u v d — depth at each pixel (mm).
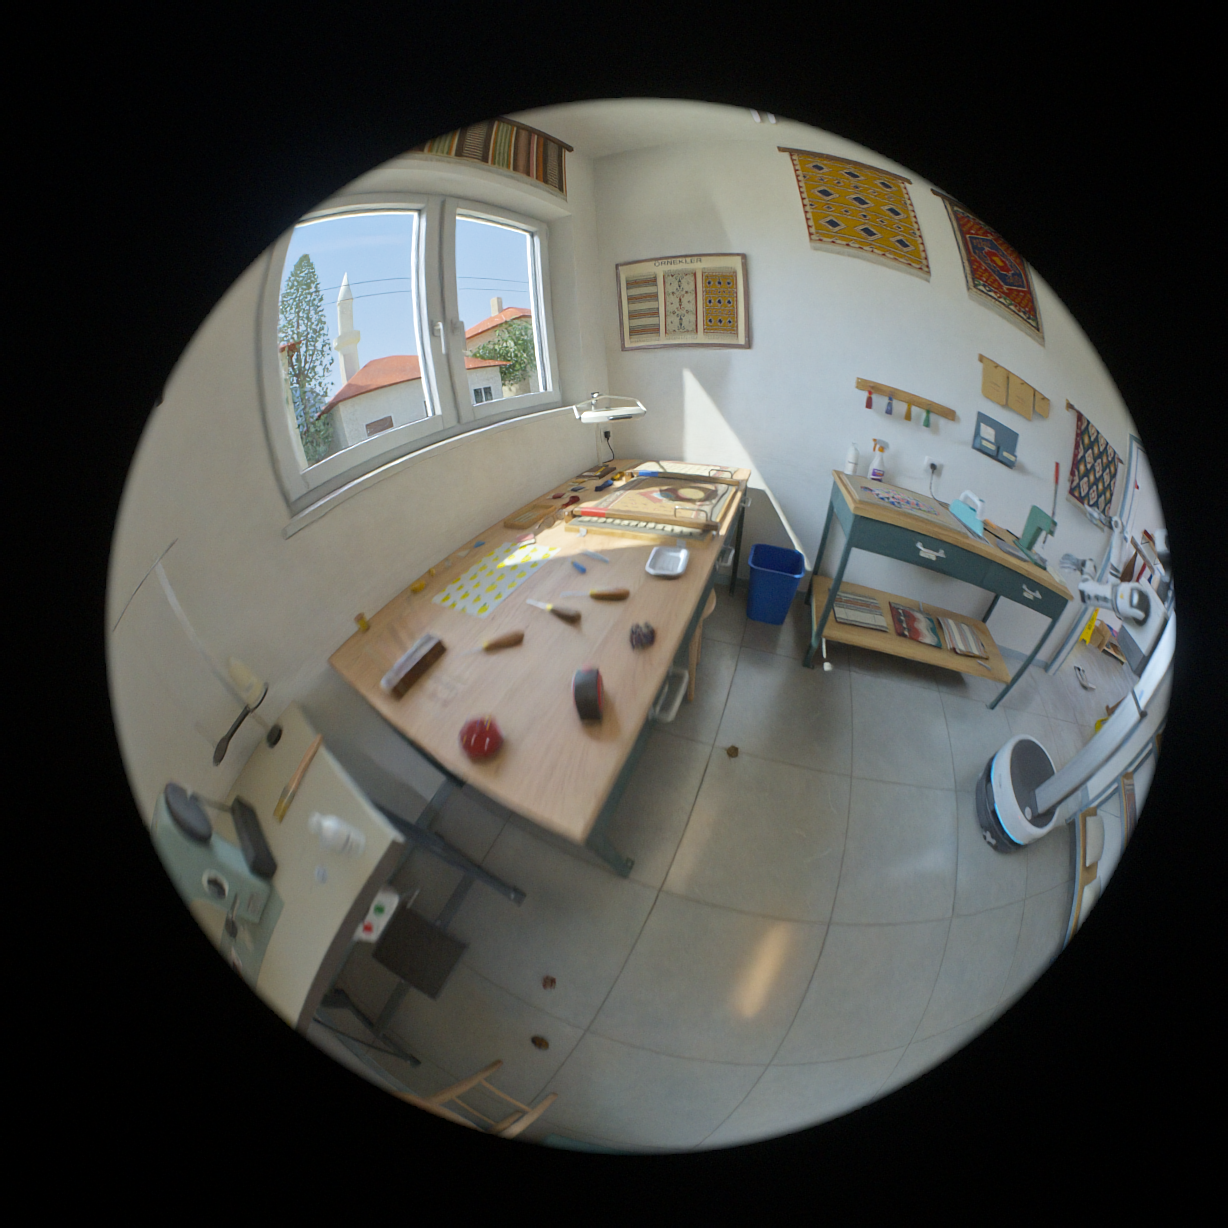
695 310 1049
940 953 349
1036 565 683
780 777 1096
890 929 536
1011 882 385
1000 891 393
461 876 824
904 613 1406
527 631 626
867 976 421
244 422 203
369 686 521
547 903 784
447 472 831
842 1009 346
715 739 1254
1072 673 1005
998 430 709
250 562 340
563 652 577
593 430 1502
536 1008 468
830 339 921
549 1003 491
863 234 387
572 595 709
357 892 226
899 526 905
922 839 759
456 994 447
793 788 1054
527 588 742
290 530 422
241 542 305
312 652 543
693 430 1513
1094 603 289
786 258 692
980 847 610
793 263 700
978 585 845
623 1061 311
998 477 857
